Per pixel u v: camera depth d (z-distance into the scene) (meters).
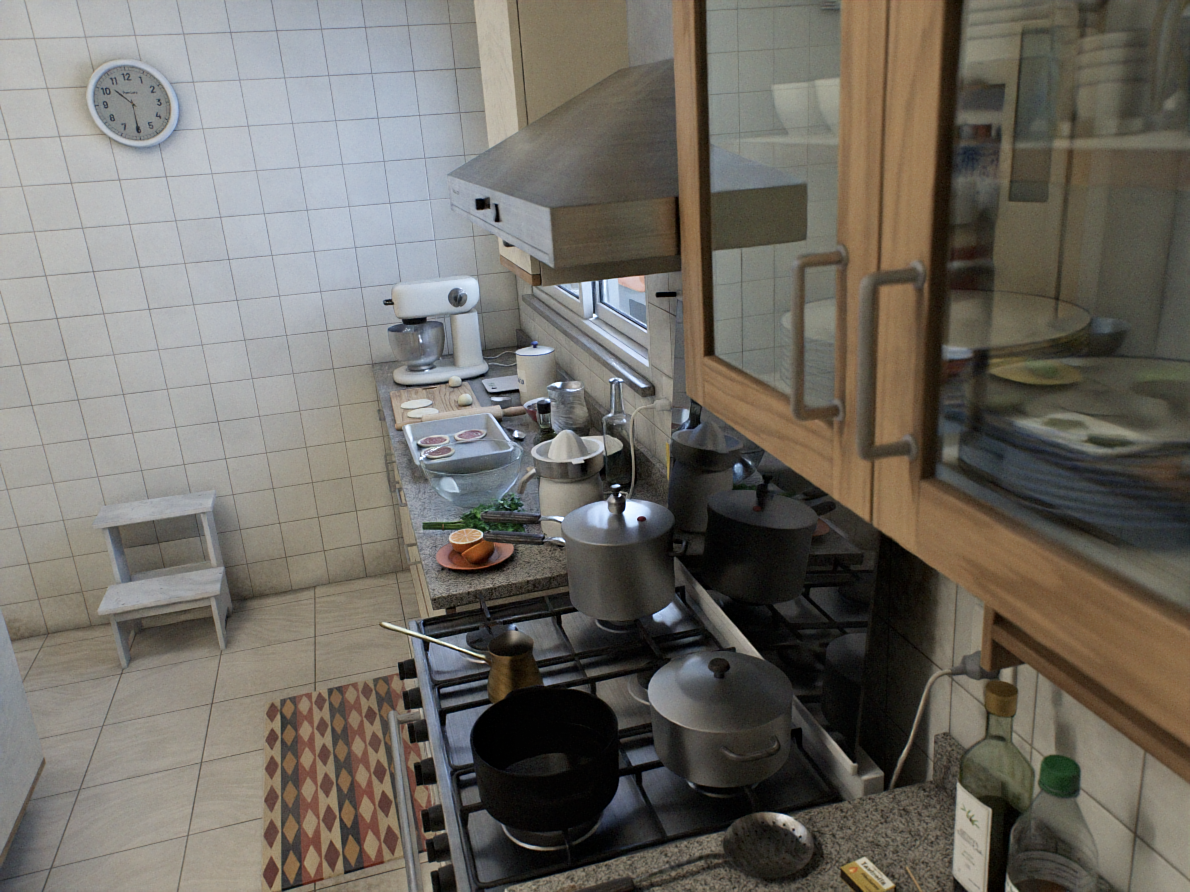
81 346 3.556
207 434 3.762
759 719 1.297
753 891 1.155
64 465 3.662
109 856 2.622
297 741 3.031
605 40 1.692
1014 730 1.165
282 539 3.964
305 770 2.892
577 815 1.259
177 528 3.840
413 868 1.489
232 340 3.683
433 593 1.934
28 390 3.555
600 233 0.981
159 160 3.443
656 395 2.322
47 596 3.790
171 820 2.737
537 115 1.700
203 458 3.786
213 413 3.745
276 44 3.430
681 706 1.326
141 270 3.532
